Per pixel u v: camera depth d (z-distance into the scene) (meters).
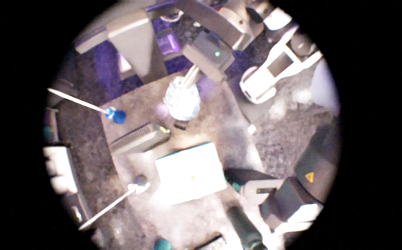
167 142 0.494
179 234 0.453
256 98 0.685
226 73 1.309
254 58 1.334
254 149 0.491
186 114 0.417
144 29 0.326
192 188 0.379
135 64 0.464
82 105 1.277
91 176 1.190
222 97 0.513
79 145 1.226
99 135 1.239
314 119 1.257
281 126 1.247
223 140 0.495
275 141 1.230
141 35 0.343
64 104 1.282
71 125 1.252
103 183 1.183
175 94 0.326
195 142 0.494
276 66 0.531
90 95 1.290
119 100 0.513
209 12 0.127
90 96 1.288
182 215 0.463
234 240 0.448
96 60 1.343
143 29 0.324
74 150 1.220
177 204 0.468
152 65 0.516
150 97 0.514
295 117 1.259
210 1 0.127
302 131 1.241
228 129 0.499
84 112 1.268
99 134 1.240
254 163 0.485
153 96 0.514
